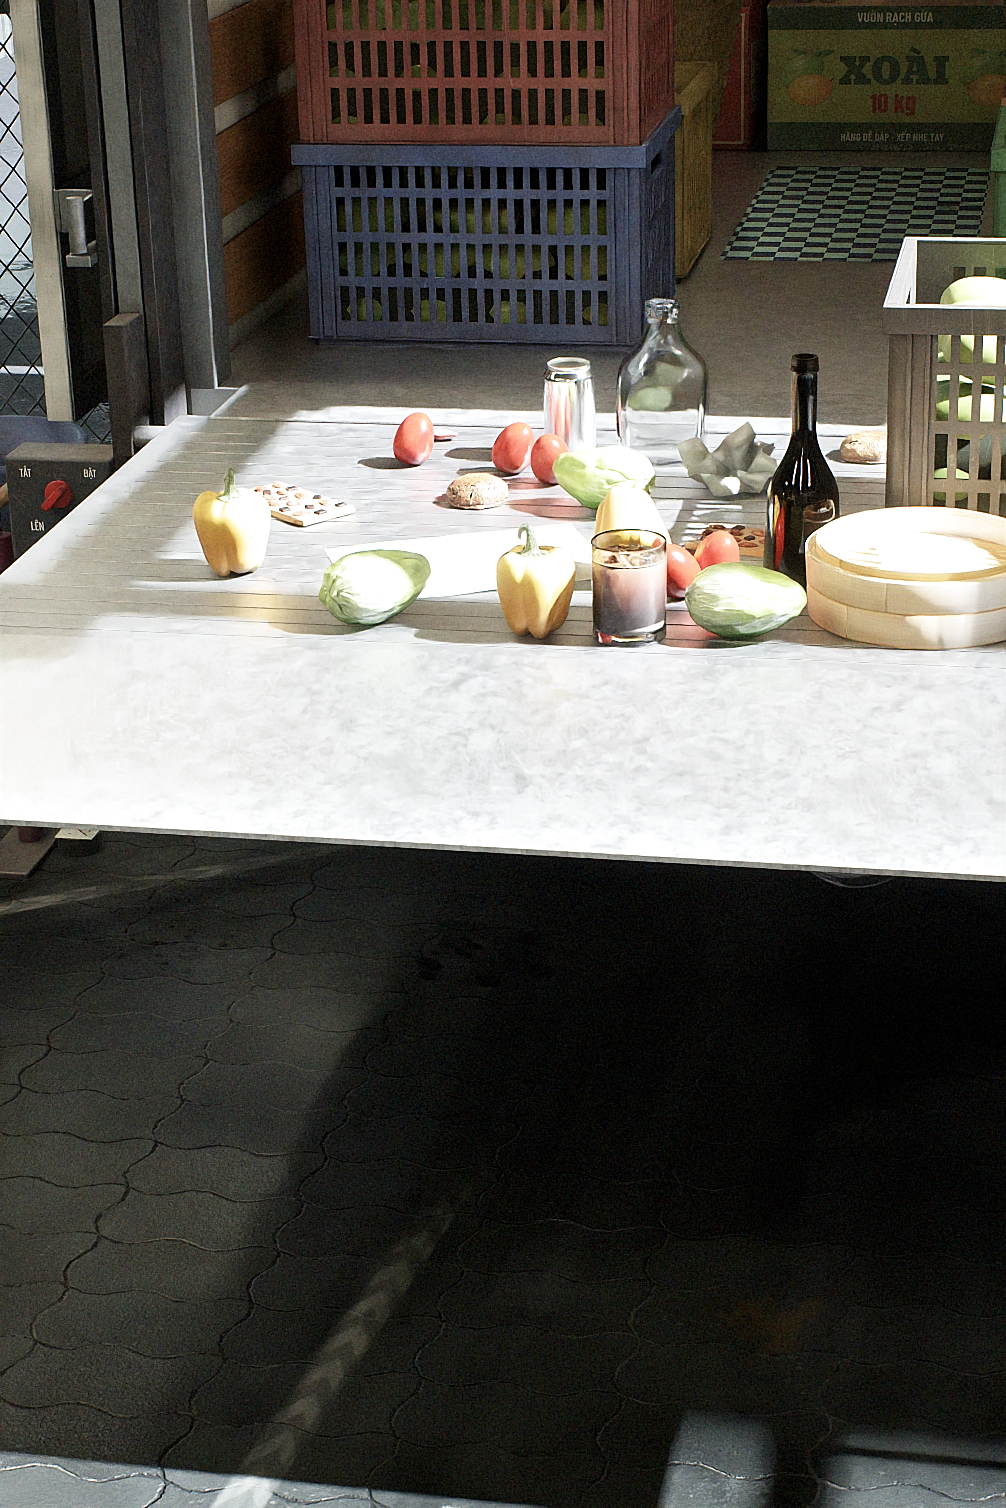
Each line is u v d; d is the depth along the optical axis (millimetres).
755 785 2663
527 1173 3490
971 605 2871
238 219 4154
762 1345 3131
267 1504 2892
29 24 3803
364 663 2915
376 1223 3392
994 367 3031
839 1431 2980
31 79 3832
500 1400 3049
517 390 3876
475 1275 3279
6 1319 3222
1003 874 2508
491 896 4246
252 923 4182
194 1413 3043
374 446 3650
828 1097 3646
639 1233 3354
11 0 3795
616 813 2634
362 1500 2894
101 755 2783
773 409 3747
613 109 3942
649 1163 3504
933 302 3350
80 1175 3516
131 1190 3479
